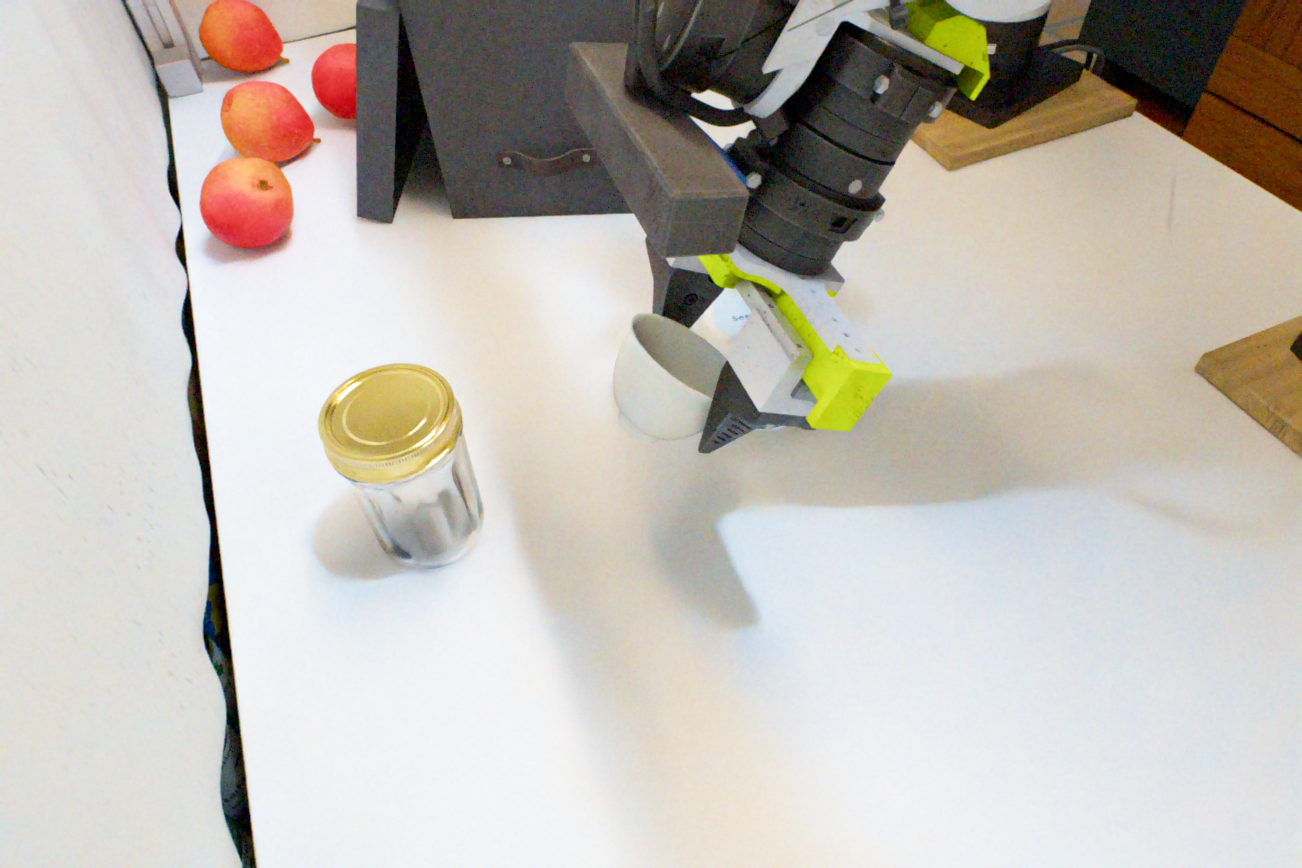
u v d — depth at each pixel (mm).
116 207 601
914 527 522
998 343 624
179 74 899
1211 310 639
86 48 644
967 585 494
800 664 466
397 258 716
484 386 614
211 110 893
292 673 473
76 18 678
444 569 514
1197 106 1830
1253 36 1677
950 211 732
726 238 301
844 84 321
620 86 333
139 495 451
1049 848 401
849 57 317
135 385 500
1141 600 484
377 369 468
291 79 932
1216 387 587
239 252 730
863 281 675
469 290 685
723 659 470
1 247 379
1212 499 527
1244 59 1706
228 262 721
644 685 461
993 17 297
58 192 495
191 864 354
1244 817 407
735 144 356
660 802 421
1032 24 767
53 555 333
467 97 664
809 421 348
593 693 460
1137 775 422
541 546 522
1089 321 636
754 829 412
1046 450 557
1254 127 1733
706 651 473
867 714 447
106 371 460
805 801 419
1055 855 399
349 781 433
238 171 680
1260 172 1751
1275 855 396
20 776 262
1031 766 426
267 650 483
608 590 501
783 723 445
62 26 613
